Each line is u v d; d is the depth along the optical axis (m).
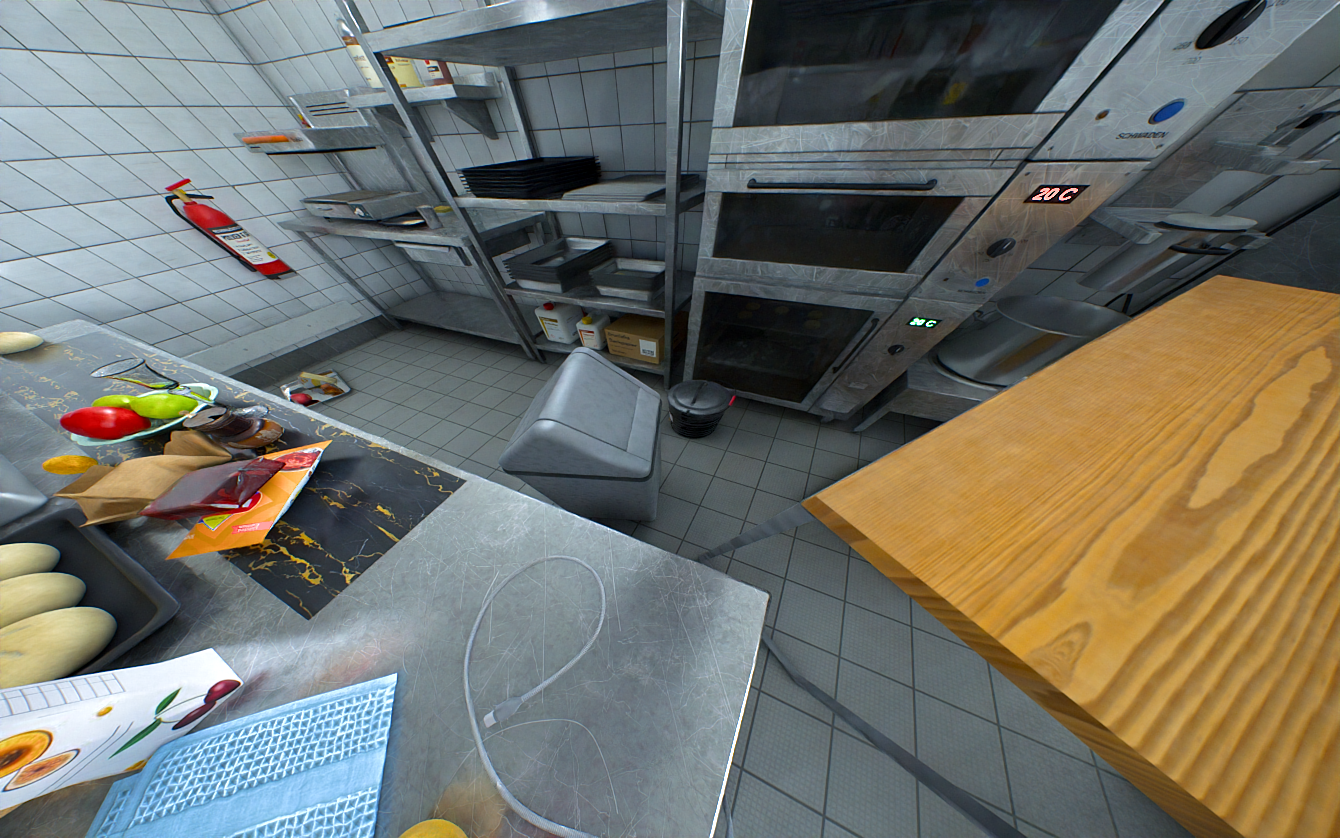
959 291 0.762
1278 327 0.387
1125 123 0.482
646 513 1.016
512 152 1.352
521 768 0.209
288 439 0.448
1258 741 0.143
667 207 0.861
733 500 1.219
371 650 0.261
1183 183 0.786
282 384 1.932
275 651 0.263
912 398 1.118
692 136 1.076
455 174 1.552
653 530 1.144
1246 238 0.657
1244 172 0.748
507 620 0.272
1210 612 0.179
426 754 0.216
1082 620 0.179
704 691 0.233
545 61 1.031
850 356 1.001
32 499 0.371
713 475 1.308
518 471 0.671
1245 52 0.406
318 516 0.354
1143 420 0.286
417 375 1.941
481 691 0.239
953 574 0.199
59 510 0.376
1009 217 0.618
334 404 1.765
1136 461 0.255
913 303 0.825
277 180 1.625
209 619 0.283
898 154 0.618
